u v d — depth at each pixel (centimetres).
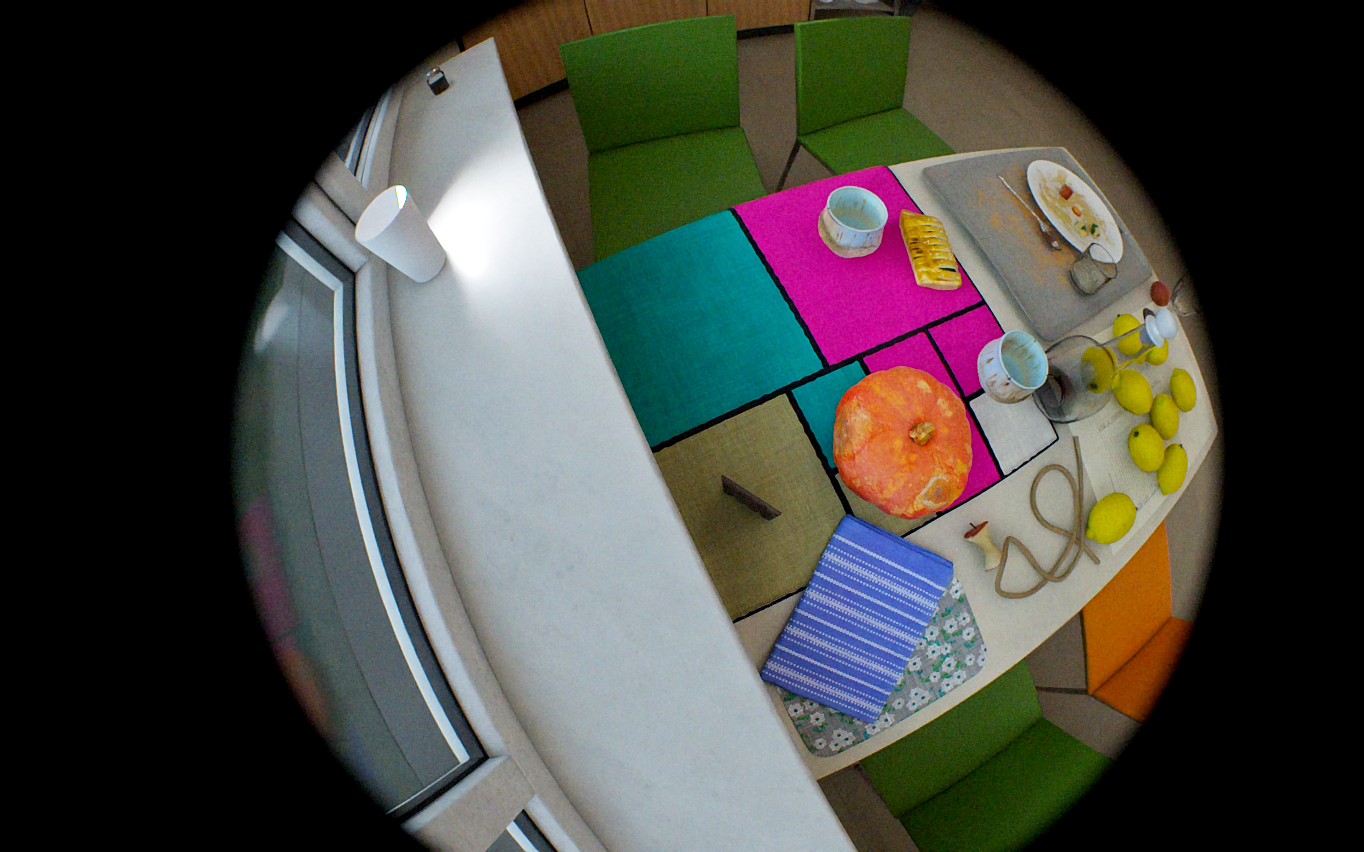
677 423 62.4
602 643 42.4
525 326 48.2
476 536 44.3
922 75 171.1
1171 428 55.5
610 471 45.3
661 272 66.3
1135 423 61.9
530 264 49.7
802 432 62.0
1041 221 66.9
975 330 64.5
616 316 65.3
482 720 36.1
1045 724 74.8
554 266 49.5
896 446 51.4
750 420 62.4
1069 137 167.9
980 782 71.4
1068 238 65.4
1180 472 52.7
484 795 27.5
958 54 179.6
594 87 84.2
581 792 39.3
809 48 77.4
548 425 46.2
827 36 75.1
